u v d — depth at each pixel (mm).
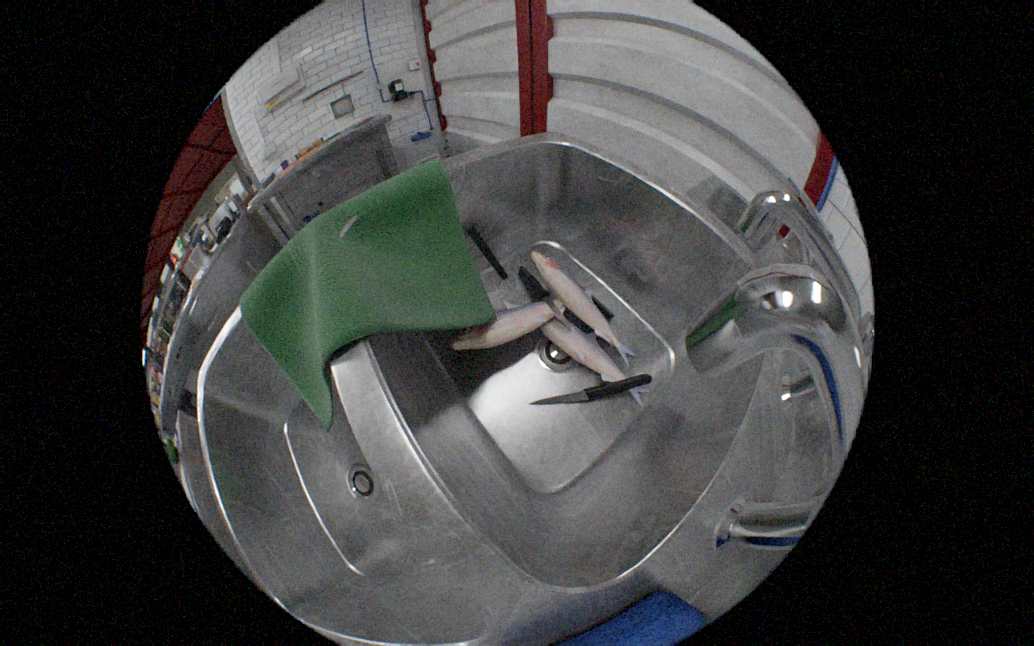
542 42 411
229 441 123
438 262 265
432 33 589
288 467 232
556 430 303
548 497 238
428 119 1306
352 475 264
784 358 104
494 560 72
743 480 68
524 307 334
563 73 506
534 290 379
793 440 61
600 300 405
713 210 378
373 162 1322
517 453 290
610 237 352
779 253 208
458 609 73
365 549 191
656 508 101
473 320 254
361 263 198
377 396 119
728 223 369
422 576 154
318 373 205
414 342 299
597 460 273
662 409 253
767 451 71
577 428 302
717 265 209
